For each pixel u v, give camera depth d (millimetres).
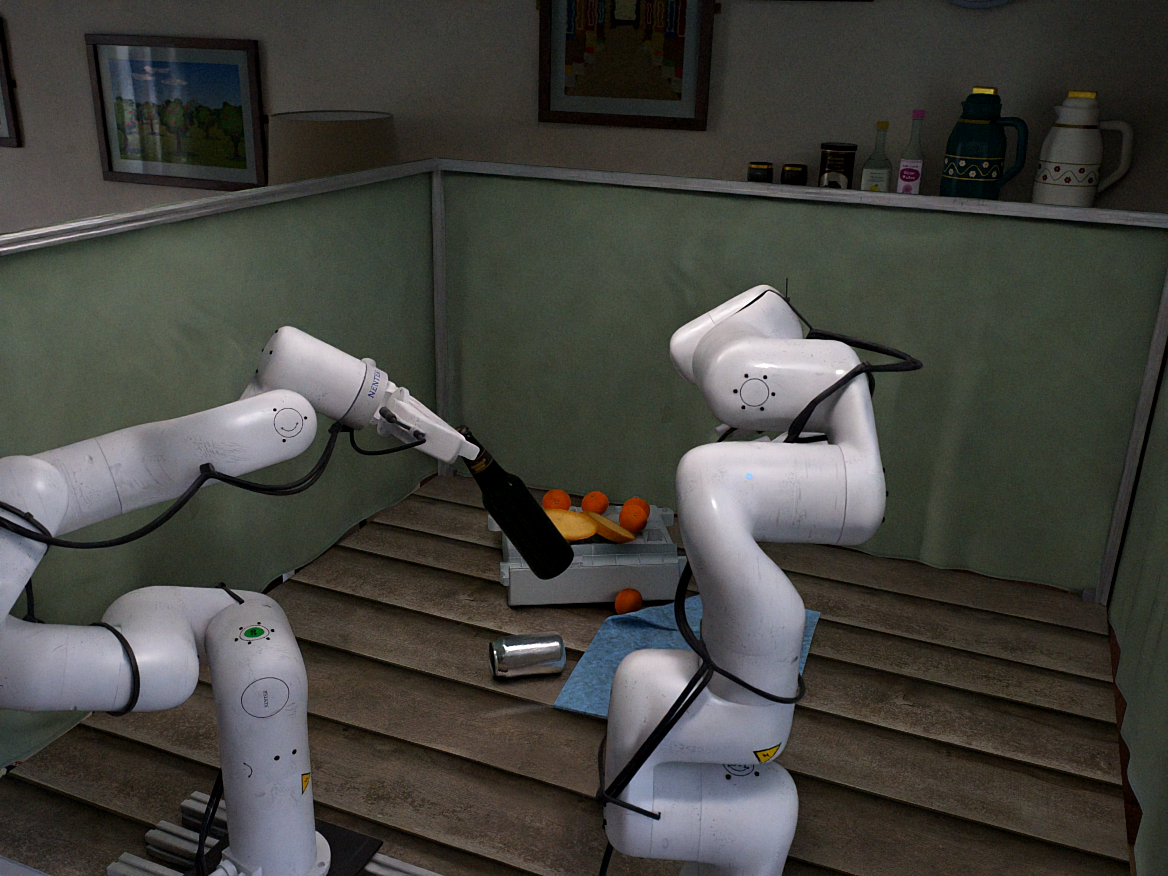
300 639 1792
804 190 1946
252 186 3260
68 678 1038
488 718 1600
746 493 869
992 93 2383
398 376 2247
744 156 2734
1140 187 2445
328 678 1687
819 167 2678
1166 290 1774
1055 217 1803
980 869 1336
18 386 1381
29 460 997
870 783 1484
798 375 933
